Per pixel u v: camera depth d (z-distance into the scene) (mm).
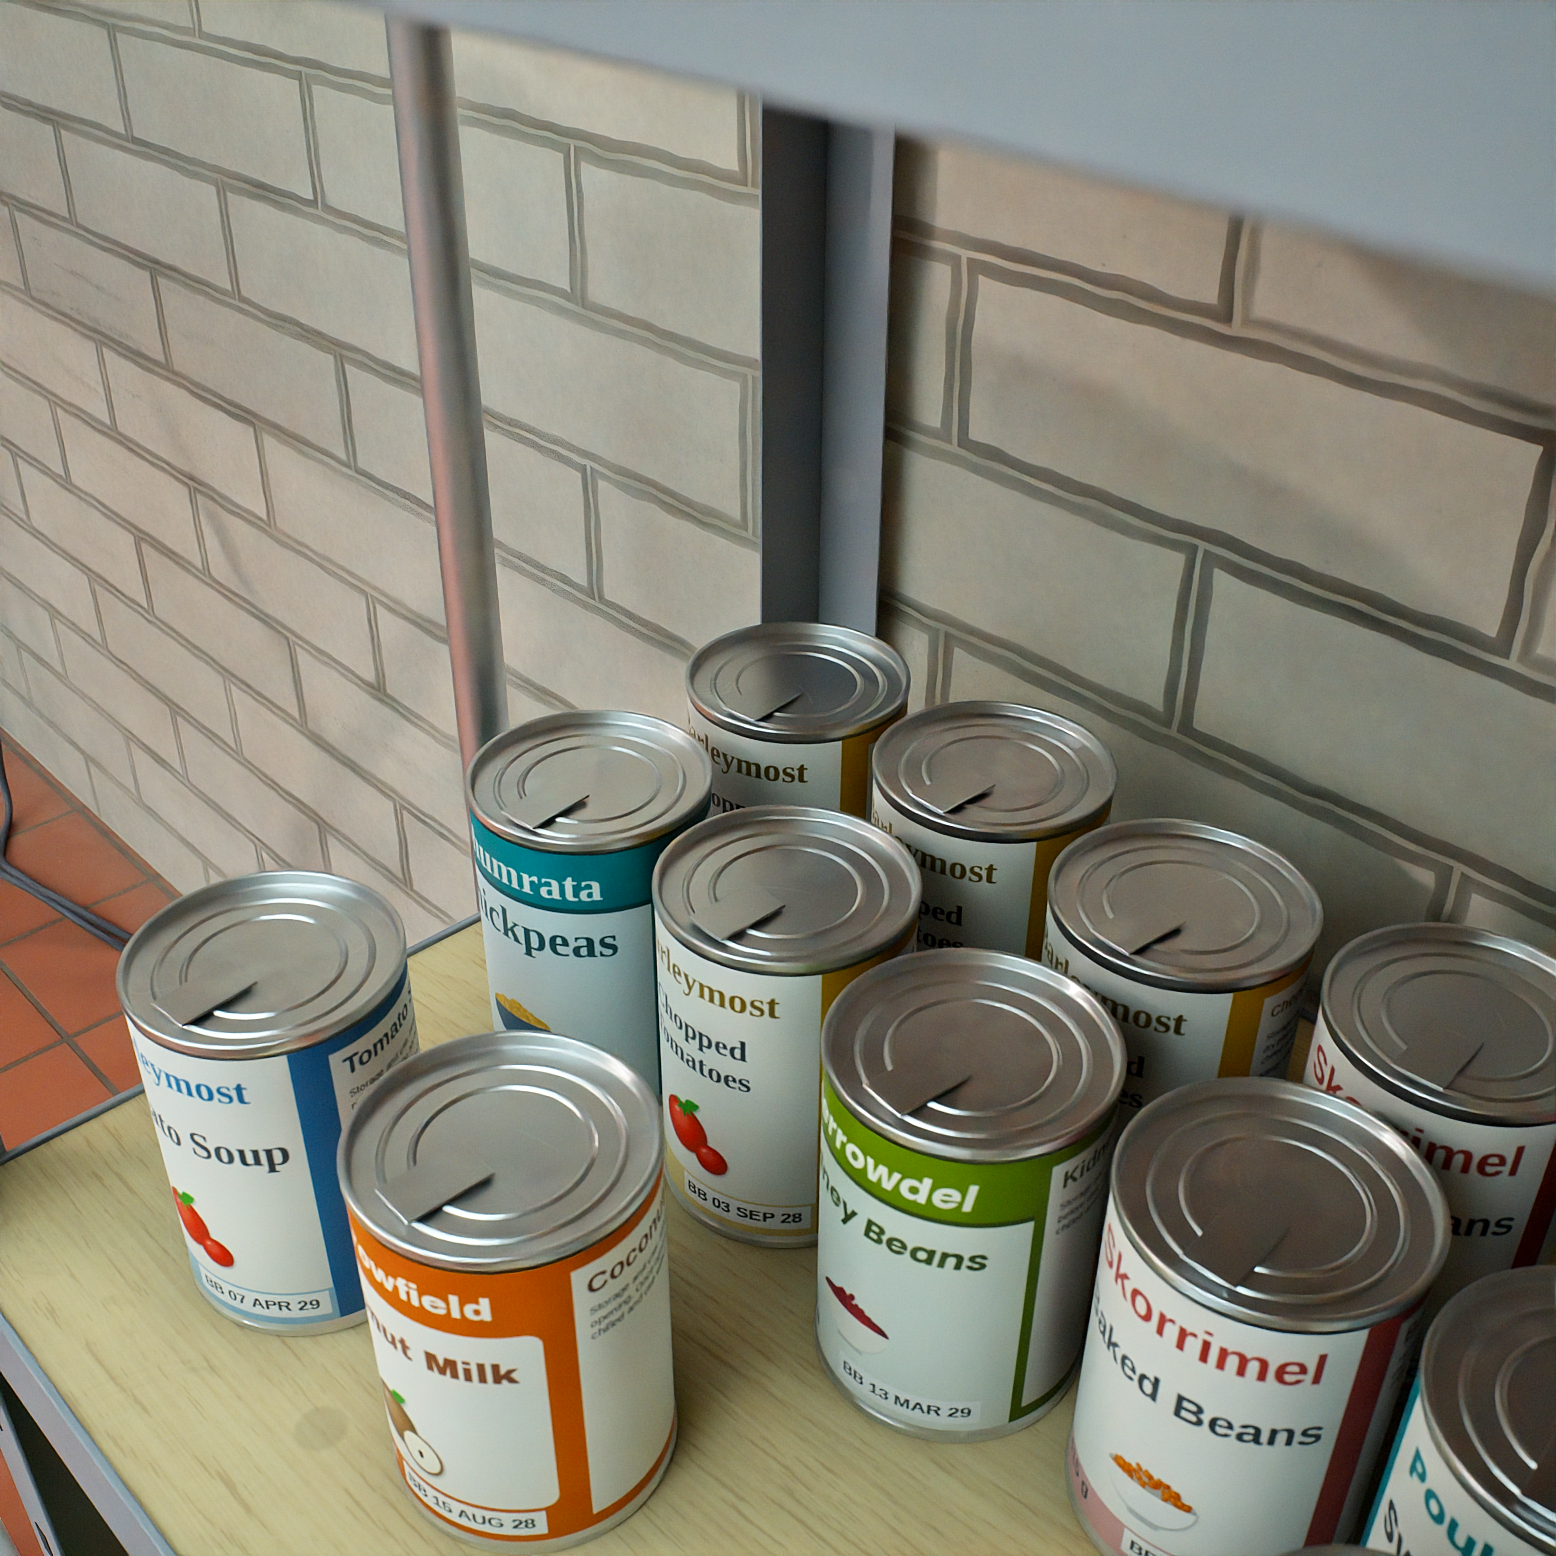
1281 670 588
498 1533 437
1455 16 65
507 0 106
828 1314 477
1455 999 462
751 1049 486
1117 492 611
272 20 897
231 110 963
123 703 1467
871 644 620
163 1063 449
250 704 1261
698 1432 472
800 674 605
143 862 1583
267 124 940
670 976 495
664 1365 444
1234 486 574
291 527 1102
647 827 527
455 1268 383
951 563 685
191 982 462
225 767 1346
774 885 503
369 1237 394
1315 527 557
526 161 785
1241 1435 391
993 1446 469
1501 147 66
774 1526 448
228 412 1108
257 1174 463
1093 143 79
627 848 519
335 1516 449
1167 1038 475
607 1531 446
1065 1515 451
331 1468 461
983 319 626
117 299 1170
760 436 668
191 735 1375
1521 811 541
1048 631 660
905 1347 454
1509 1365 361
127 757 1513
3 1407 555
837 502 699
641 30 98
